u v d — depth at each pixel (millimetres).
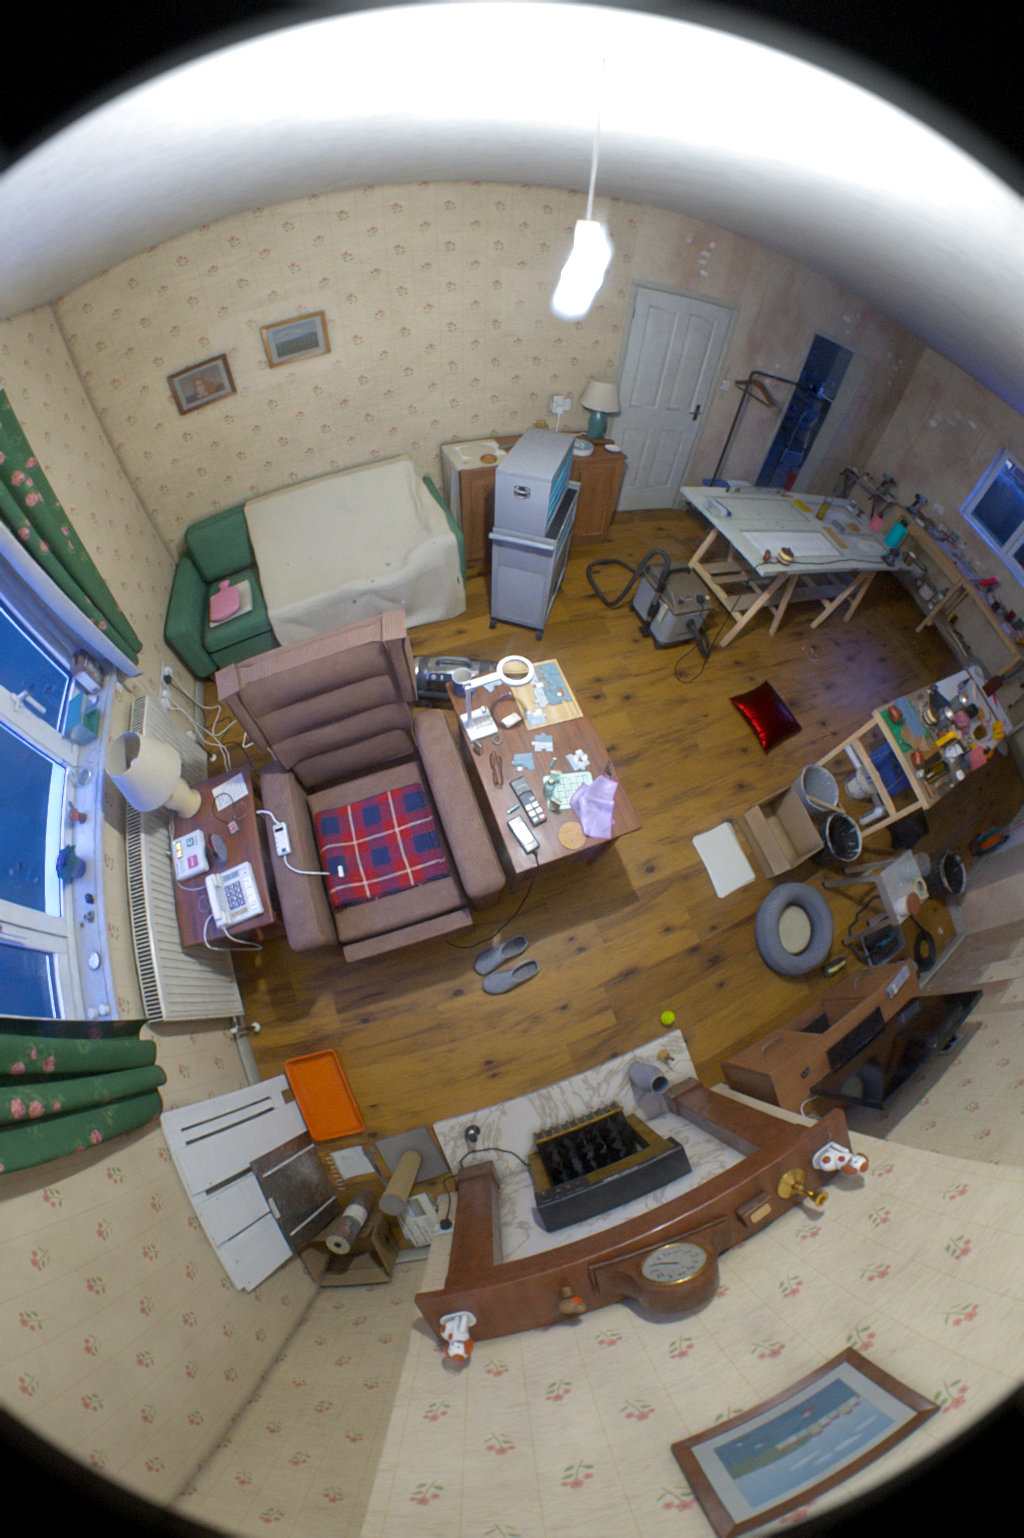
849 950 1972
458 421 2243
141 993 1193
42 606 1128
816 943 1902
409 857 1662
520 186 815
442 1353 501
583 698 2535
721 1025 1851
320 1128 1621
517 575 2297
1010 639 2037
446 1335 509
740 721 2518
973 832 2259
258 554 2195
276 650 1342
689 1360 324
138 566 1809
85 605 1156
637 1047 1822
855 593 3180
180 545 2231
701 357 2011
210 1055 1436
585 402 2169
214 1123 1167
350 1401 396
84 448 1151
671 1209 812
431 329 1611
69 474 1078
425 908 1605
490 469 2246
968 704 1806
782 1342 267
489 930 2032
